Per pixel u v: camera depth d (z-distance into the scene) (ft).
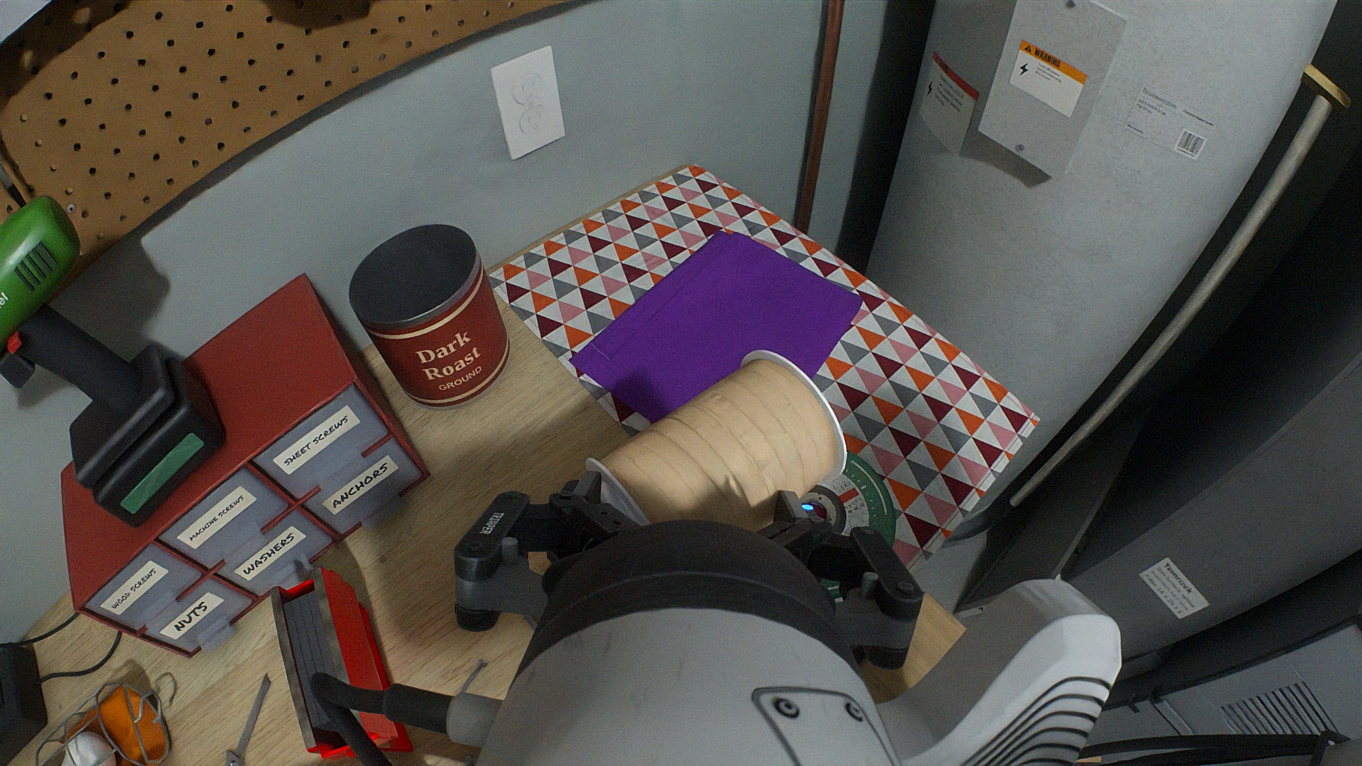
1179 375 3.593
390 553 1.611
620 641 0.282
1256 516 1.689
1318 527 1.392
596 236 2.285
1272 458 1.532
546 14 1.609
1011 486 4.822
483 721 0.337
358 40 1.219
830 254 2.206
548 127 1.933
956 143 2.299
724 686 0.238
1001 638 0.276
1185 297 3.241
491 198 2.008
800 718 0.226
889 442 1.765
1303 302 1.720
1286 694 1.492
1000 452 1.731
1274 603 1.779
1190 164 1.554
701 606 0.309
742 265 2.137
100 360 0.874
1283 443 1.462
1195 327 3.275
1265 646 1.648
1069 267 2.207
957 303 2.801
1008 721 0.252
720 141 2.610
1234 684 1.791
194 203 1.233
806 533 0.624
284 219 1.490
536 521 0.679
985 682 0.265
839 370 1.912
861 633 0.521
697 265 2.141
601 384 1.887
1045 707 0.249
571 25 1.698
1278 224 2.294
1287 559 1.582
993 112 1.917
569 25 1.693
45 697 1.220
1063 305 2.376
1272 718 1.594
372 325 1.520
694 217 2.332
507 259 2.240
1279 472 1.518
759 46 2.308
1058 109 1.678
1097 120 1.656
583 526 0.619
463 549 0.526
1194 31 1.152
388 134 1.558
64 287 0.981
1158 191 1.710
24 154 0.701
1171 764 0.542
